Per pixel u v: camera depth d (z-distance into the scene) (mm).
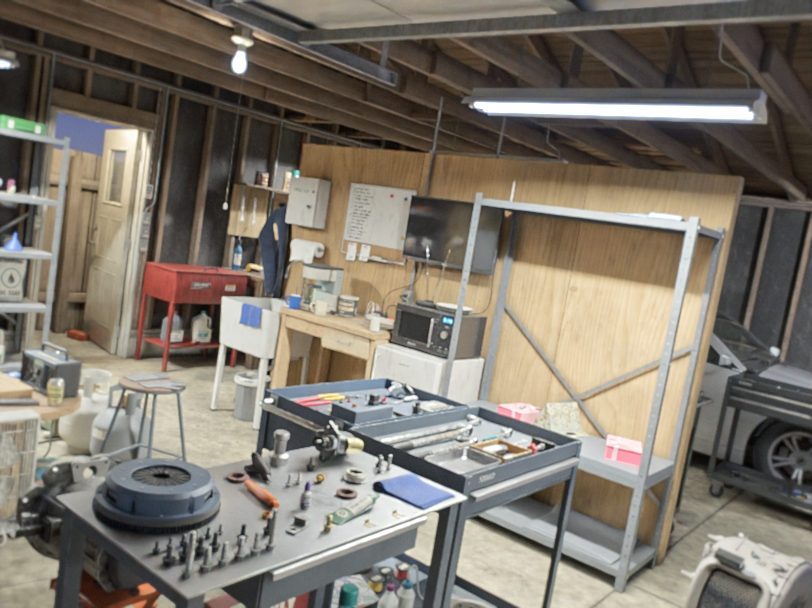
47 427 4256
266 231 5601
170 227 6657
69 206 6868
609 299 3998
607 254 4010
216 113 6803
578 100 2847
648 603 3369
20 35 5357
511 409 4007
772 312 7532
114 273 6523
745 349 7688
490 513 3897
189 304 6875
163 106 6270
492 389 4461
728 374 5632
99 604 2086
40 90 5477
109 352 6515
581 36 3098
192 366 6572
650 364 3817
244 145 7016
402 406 2888
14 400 3284
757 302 7623
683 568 3839
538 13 2292
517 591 3277
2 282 5218
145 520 1449
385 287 5020
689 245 3256
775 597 2626
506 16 2375
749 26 2932
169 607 2701
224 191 7044
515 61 3835
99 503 1483
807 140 6431
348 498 1804
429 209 4642
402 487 1931
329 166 5386
